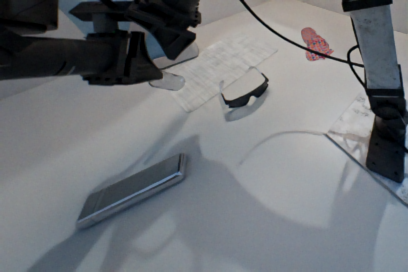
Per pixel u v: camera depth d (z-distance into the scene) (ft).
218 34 2.808
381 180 1.088
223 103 1.677
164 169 1.160
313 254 0.876
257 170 1.195
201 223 0.993
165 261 0.884
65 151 1.378
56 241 0.965
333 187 1.095
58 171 1.260
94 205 1.023
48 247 0.948
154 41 2.014
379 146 1.223
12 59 0.680
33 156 1.359
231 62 2.181
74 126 1.559
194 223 0.994
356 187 1.088
